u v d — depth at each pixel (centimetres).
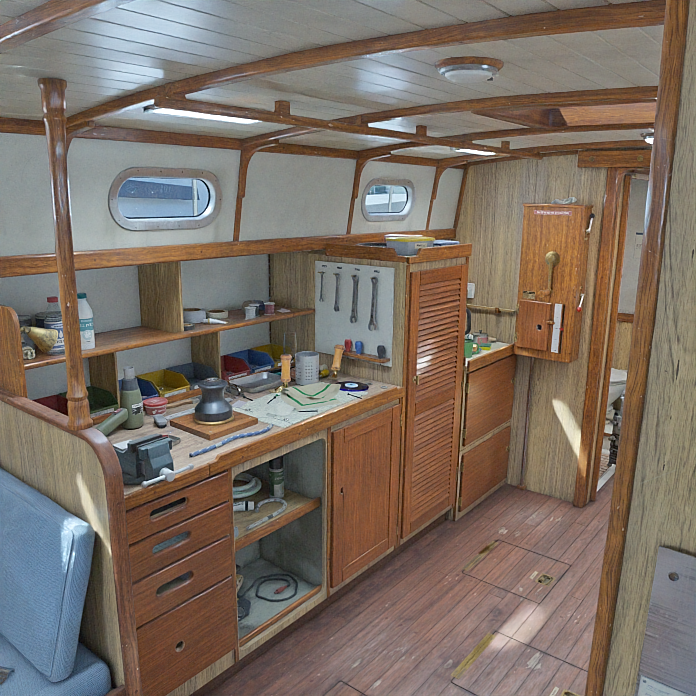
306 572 261.4
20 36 95.8
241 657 220.5
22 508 165.1
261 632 230.1
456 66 124.7
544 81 146.4
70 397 150.8
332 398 253.6
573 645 243.4
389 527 282.3
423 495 304.0
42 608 154.6
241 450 202.2
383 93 165.2
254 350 303.7
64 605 151.5
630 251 476.5
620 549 74.0
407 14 94.6
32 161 178.4
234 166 235.9
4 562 167.8
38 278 224.1
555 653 239.0
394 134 213.7
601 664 77.8
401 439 280.6
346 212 295.3
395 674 227.9
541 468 369.0
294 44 114.9
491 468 360.8
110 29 102.6
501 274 363.6
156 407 232.0
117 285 249.3
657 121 63.6
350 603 268.6
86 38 107.1
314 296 297.3
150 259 216.9
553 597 273.6
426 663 233.6
